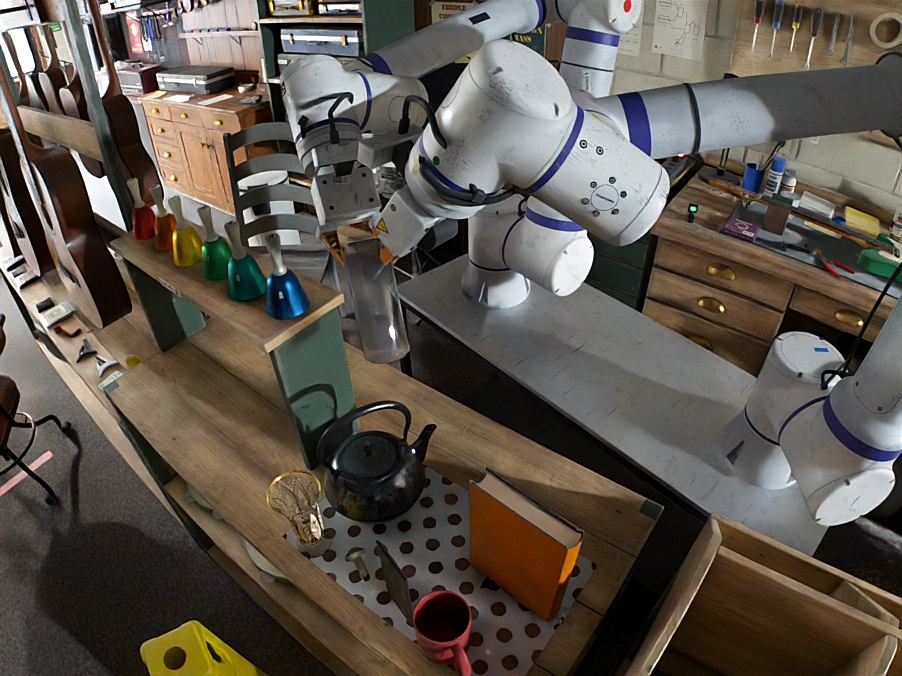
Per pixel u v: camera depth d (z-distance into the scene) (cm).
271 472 101.1
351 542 89.3
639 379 128.3
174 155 380.4
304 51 275.6
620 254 205.9
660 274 178.8
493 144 47.1
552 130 46.5
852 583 72.0
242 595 162.1
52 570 162.1
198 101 328.2
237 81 368.5
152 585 162.3
